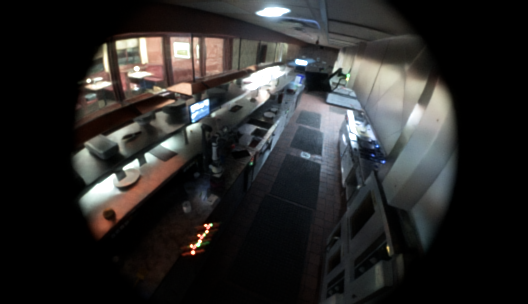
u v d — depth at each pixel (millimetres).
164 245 1281
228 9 1400
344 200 3172
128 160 1273
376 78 1229
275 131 3594
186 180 1911
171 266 1159
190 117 1784
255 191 3097
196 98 2457
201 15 1553
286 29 2813
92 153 1249
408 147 496
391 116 832
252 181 2971
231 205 2349
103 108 1253
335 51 9385
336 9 693
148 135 1586
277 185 3286
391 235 887
